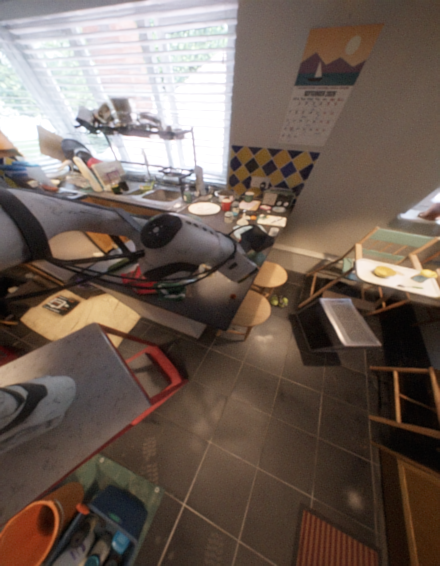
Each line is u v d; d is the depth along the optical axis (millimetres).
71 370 532
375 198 1196
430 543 644
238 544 772
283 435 1028
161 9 906
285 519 820
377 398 1167
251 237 356
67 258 1652
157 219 222
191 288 770
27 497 361
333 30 727
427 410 1125
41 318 1542
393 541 766
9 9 1041
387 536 792
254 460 954
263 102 991
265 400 1148
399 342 1449
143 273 291
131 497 857
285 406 1127
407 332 1515
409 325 1564
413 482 764
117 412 462
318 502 857
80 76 1241
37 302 1619
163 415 1084
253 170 1323
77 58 1162
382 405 1140
